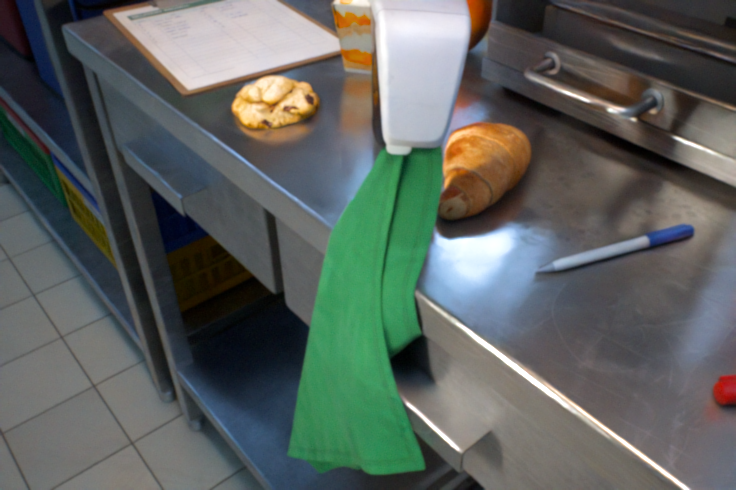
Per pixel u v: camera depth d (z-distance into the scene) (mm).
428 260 537
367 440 583
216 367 1337
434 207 523
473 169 576
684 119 593
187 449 1430
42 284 1848
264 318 1441
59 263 1916
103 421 1490
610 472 419
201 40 886
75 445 1443
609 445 410
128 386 1565
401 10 388
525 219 576
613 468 415
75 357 1641
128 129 941
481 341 471
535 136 685
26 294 1818
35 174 1980
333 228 574
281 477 1145
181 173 825
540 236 558
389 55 381
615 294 502
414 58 382
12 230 2042
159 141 861
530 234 560
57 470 1397
